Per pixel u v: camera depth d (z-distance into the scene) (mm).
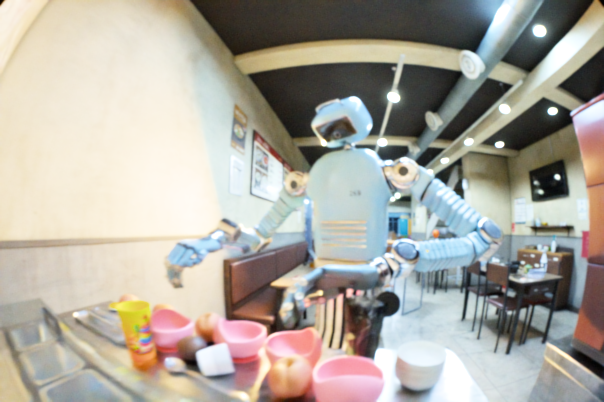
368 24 1302
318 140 3888
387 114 2565
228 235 685
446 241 488
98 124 666
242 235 786
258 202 2583
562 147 1804
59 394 179
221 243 656
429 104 2420
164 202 1169
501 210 3636
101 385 262
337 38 1520
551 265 1483
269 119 2813
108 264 788
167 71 1010
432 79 1890
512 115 1716
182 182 1318
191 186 1412
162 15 794
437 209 600
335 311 746
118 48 623
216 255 1736
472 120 2545
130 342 377
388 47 1473
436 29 1169
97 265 726
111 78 657
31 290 389
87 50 461
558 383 221
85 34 404
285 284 1799
